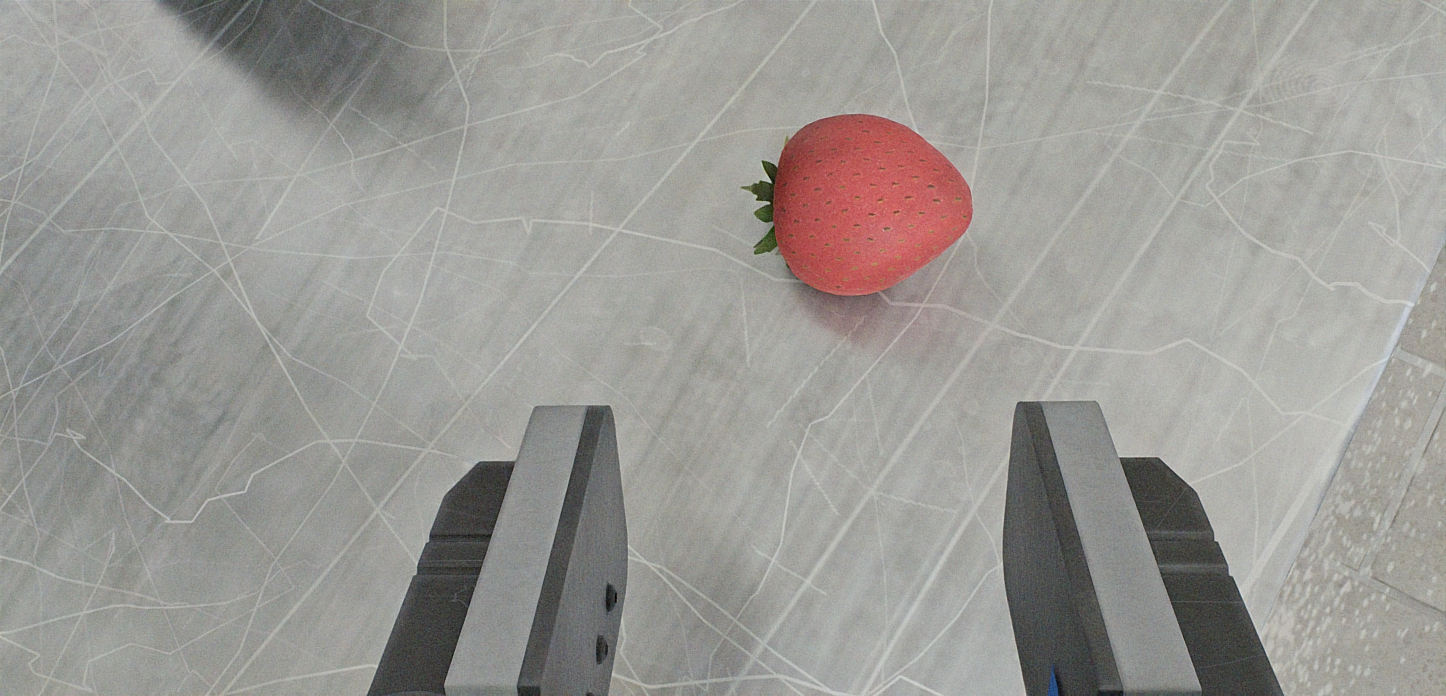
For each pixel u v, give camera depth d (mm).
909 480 170
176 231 195
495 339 183
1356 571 817
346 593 177
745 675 167
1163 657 85
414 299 187
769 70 188
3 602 183
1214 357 169
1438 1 178
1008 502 120
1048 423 108
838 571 169
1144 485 107
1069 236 176
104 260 195
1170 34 182
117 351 191
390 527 178
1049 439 106
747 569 170
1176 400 168
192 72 202
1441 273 855
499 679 86
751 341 178
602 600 111
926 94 184
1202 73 179
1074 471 102
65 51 206
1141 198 176
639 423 177
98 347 191
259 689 175
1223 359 169
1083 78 182
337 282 189
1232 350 169
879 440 172
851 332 177
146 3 206
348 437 182
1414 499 822
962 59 185
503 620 91
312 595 177
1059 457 104
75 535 184
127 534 183
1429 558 811
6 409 191
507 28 196
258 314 189
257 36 202
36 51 206
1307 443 165
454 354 184
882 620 166
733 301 180
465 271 187
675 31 192
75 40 206
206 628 178
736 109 187
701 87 189
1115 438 168
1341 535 822
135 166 199
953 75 184
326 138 195
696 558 172
